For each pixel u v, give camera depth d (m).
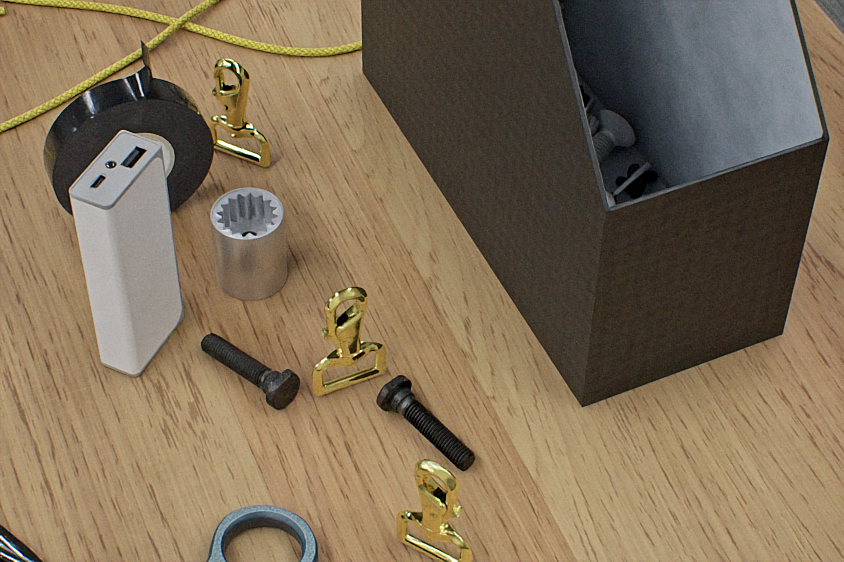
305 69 0.970
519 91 0.772
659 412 0.815
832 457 0.800
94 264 0.776
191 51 0.978
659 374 0.825
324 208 0.900
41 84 0.959
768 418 0.814
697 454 0.800
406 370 0.830
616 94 0.930
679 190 0.735
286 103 0.951
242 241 0.828
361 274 0.870
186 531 0.769
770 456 0.800
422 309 0.855
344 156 0.925
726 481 0.790
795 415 0.815
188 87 0.959
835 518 0.778
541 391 0.823
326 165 0.920
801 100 0.762
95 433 0.804
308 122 0.942
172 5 1.004
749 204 0.763
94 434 0.803
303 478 0.788
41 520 0.772
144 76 0.840
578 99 0.718
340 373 0.828
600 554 0.764
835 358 0.838
